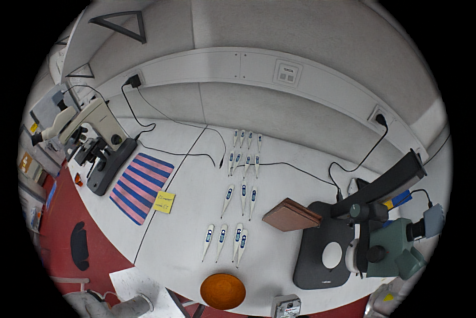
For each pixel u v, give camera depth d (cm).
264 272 25.4
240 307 18.2
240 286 21.2
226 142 55.3
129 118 74.7
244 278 24.5
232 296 19.8
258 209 37.6
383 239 8.1
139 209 34.6
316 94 28.9
